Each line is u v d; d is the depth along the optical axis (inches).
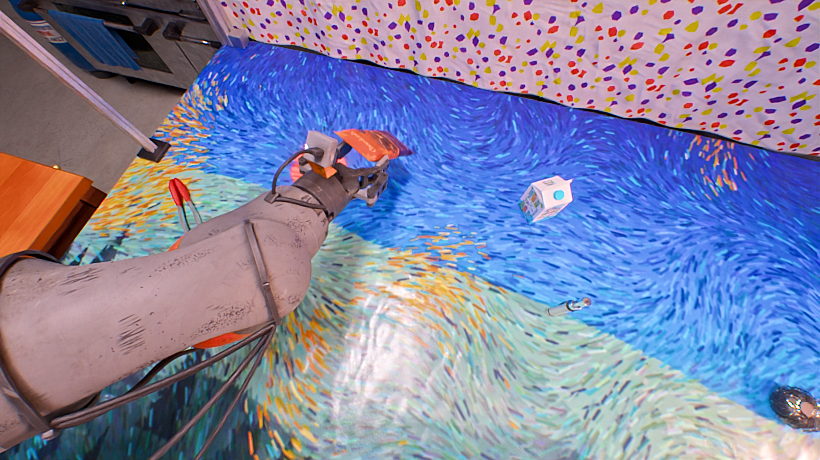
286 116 32.06
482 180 28.43
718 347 22.43
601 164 28.72
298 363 22.87
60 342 7.62
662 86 27.12
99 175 65.13
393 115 31.69
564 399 21.47
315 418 21.47
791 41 21.53
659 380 21.73
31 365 7.35
